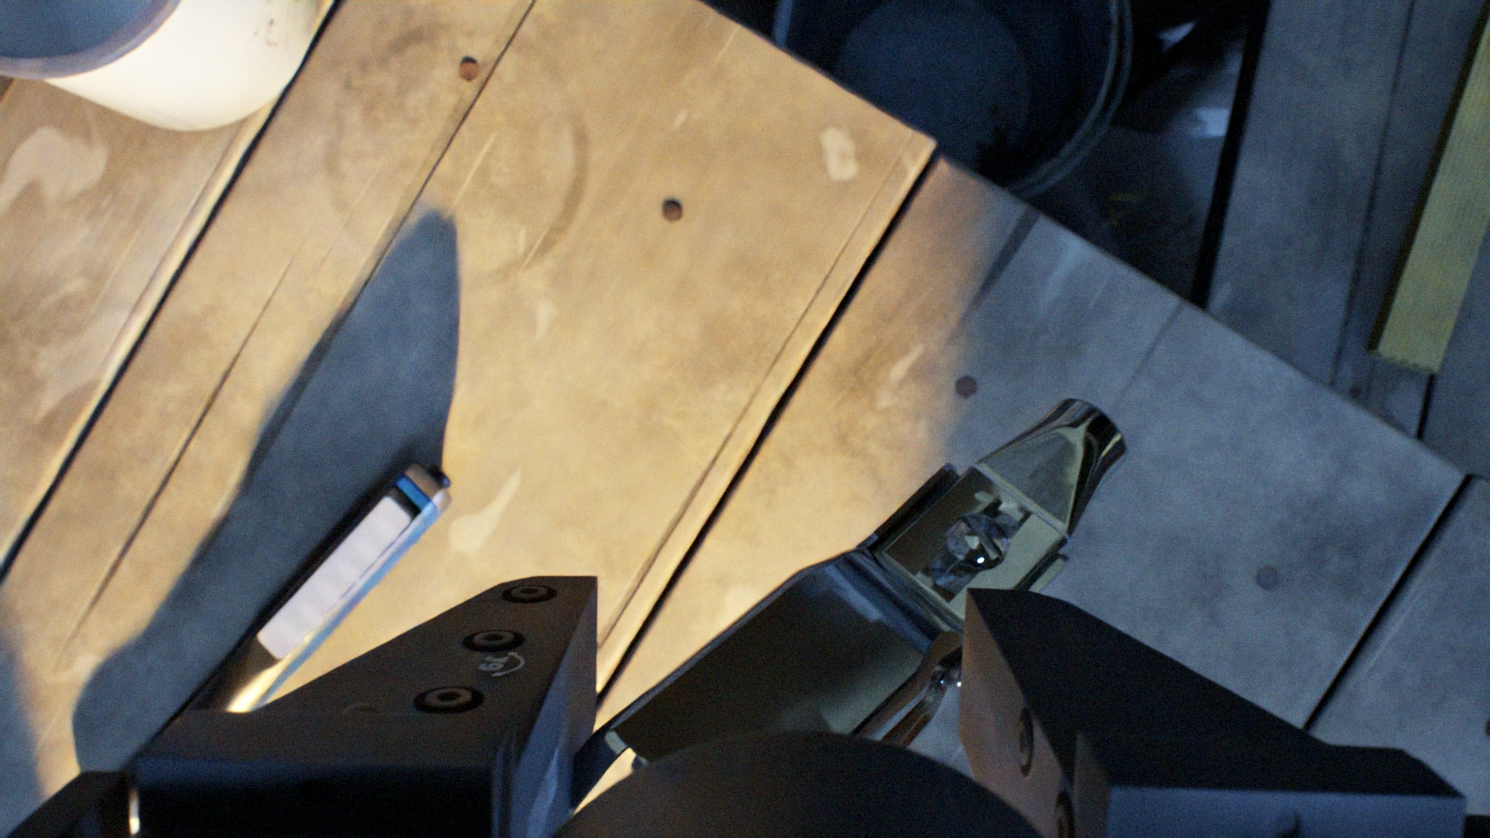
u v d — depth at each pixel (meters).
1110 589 0.386
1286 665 0.382
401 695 0.156
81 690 0.410
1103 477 0.234
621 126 0.395
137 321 0.408
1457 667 0.379
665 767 0.108
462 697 0.155
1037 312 0.387
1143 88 1.128
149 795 0.123
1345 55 0.718
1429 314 0.700
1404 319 0.701
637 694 0.397
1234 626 0.383
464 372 0.400
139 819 0.124
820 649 0.197
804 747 0.107
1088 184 1.269
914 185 0.405
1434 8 0.714
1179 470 0.384
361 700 0.155
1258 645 0.383
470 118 0.399
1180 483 0.384
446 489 0.376
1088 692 0.164
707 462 0.394
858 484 0.391
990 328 0.388
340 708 0.152
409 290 0.401
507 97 0.398
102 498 0.409
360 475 0.402
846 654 0.197
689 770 0.106
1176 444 0.384
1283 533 0.382
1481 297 0.714
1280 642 0.382
